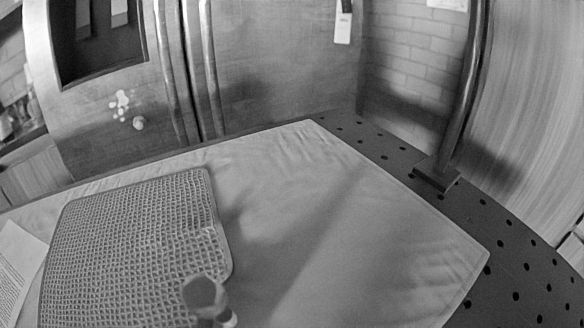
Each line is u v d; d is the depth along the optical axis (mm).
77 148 354
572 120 221
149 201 235
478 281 130
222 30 423
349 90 693
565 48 183
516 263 127
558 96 254
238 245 195
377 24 1414
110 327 96
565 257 216
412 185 259
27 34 167
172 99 388
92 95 333
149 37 351
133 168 298
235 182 274
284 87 573
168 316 122
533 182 377
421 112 1351
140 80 383
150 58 374
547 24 210
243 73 499
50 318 69
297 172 290
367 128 396
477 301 113
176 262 169
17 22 310
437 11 960
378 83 1627
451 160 1218
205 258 177
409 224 206
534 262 115
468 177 620
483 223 187
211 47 378
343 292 151
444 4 889
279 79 554
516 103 399
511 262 131
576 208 210
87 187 250
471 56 172
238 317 133
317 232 208
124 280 141
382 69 1541
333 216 225
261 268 174
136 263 160
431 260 164
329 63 604
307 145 346
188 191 254
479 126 544
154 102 423
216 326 124
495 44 402
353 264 174
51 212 191
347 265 173
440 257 164
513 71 378
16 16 261
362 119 430
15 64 413
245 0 410
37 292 84
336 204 239
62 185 418
